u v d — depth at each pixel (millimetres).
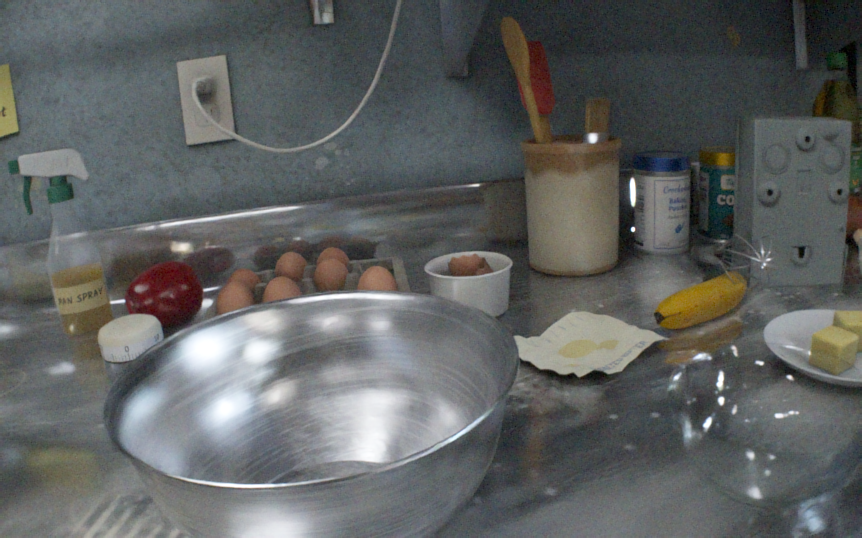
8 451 425
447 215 853
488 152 885
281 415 414
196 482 222
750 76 926
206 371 390
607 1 854
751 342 518
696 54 900
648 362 507
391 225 843
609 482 359
